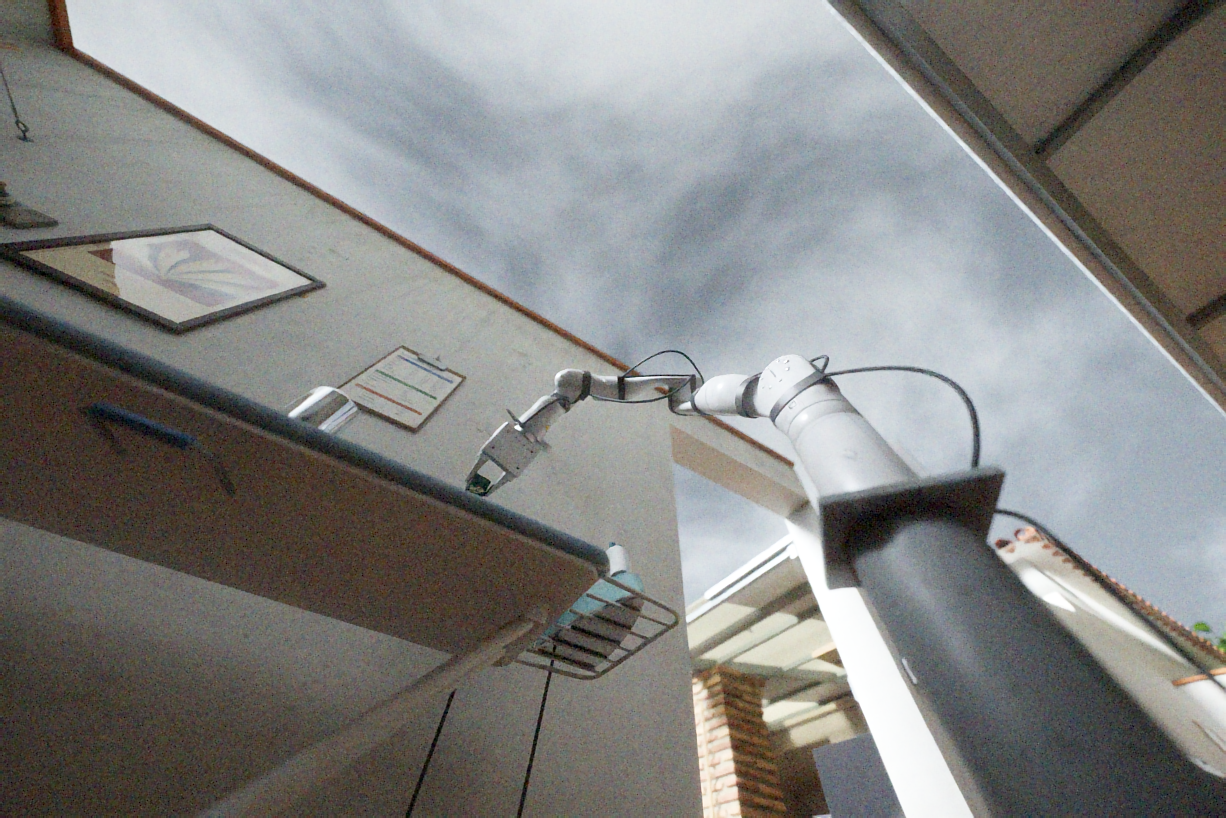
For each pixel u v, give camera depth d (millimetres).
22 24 1299
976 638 227
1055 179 1366
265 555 475
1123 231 1495
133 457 387
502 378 1375
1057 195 1392
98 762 422
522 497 1021
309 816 470
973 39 1219
